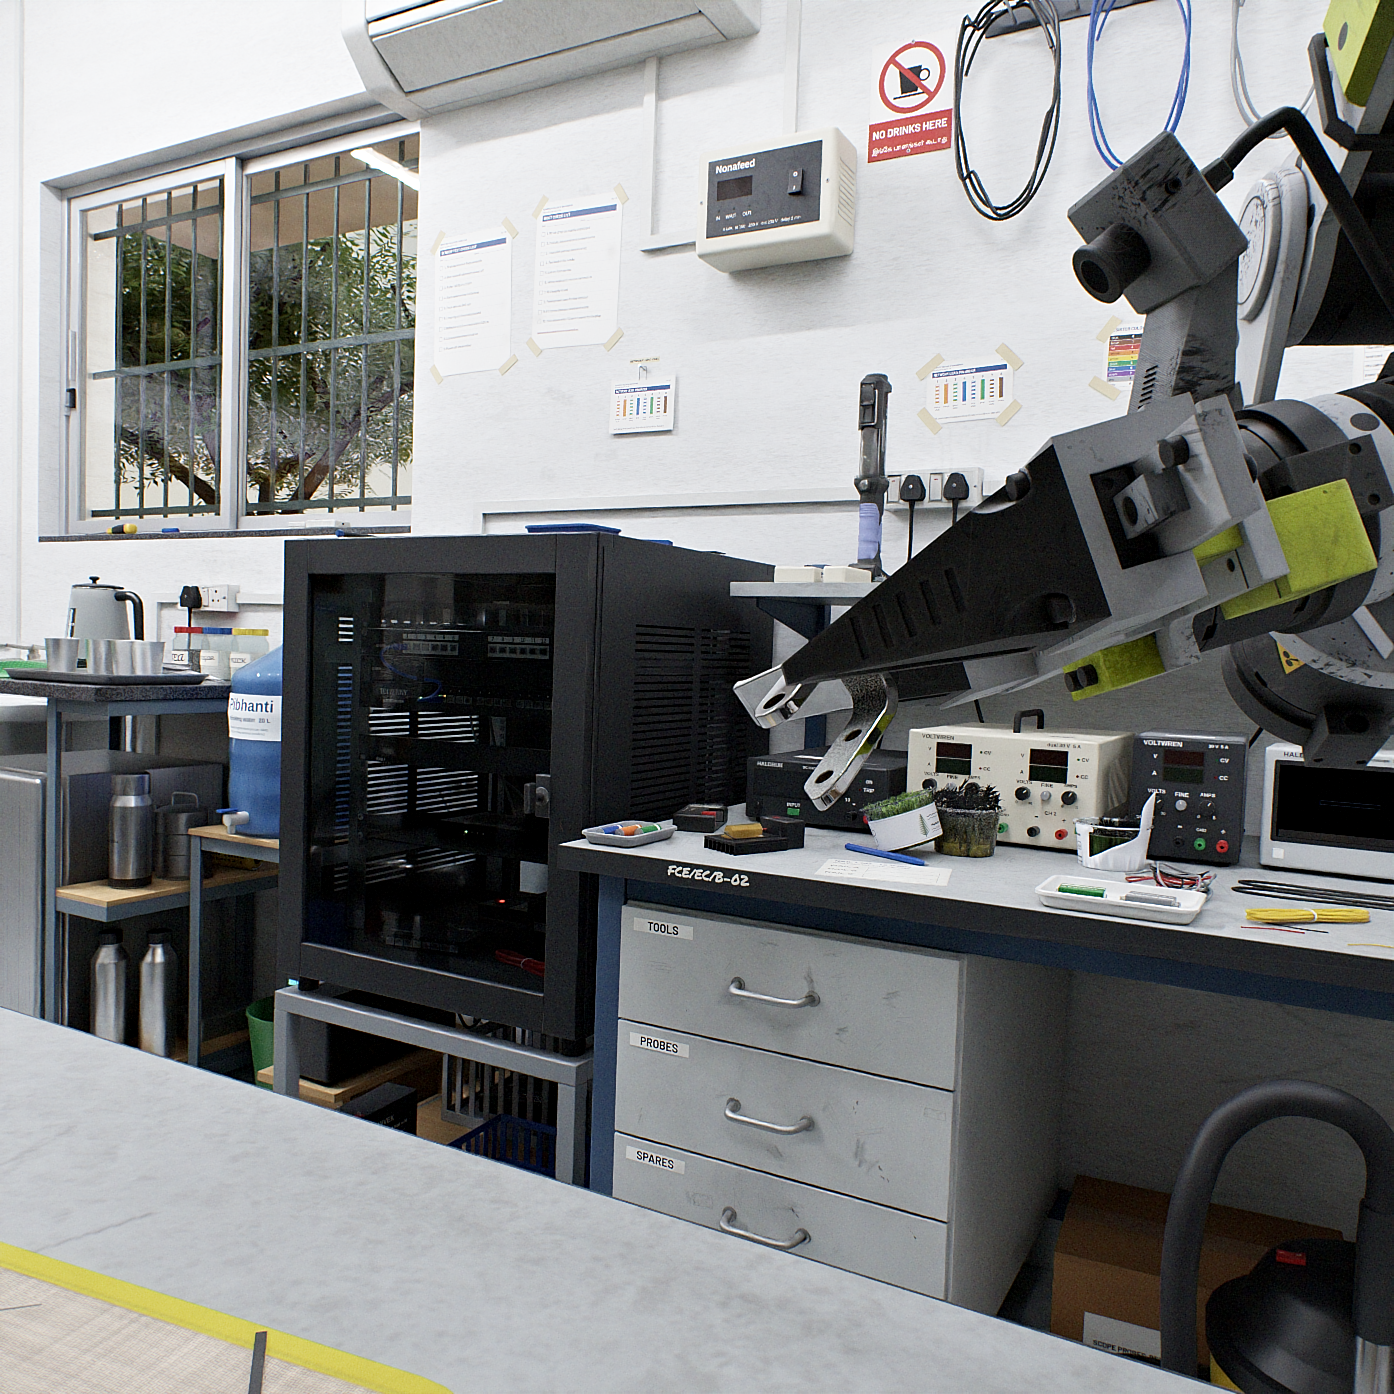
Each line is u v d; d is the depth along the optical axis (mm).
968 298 1945
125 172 3108
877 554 1877
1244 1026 1768
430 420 2529
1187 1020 1807
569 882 1585
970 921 1197
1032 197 1856
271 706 2296
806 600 1860
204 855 2529
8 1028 461
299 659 1830
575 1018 1588
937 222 1967
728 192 2035
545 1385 251
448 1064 2098
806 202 1964
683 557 1780
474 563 1652
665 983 1422
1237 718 1761
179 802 2673
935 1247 1263
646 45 2179
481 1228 317
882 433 1866
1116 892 1230
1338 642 342
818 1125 1327
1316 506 240
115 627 2816
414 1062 2221
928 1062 1261
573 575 1568
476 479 2471
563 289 2347
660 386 2236
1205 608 268
